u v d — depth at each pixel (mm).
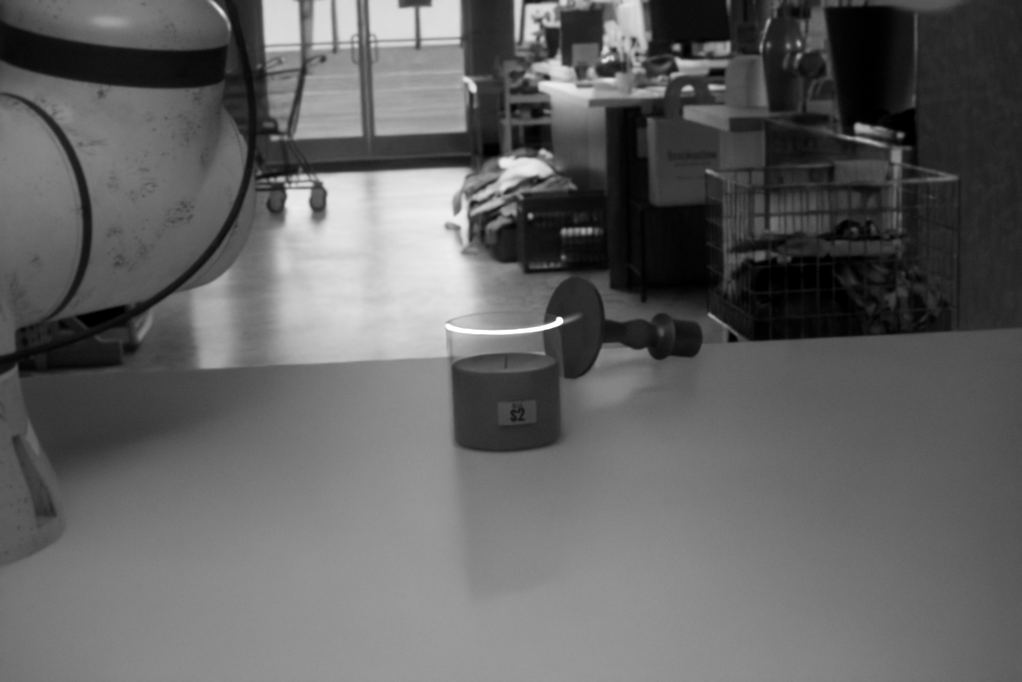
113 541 1055
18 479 1031
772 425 1290
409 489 1151
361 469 1206
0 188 1021
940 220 3584
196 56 1117
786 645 844
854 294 3173
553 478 1165
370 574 977
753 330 3166
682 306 7042
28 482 1058
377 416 1366
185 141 1133
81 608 933
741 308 3211
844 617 880
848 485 1122
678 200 7062
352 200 11654
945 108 3540
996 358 1500
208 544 1043
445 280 7961
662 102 7254
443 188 12239
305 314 7175
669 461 1198
